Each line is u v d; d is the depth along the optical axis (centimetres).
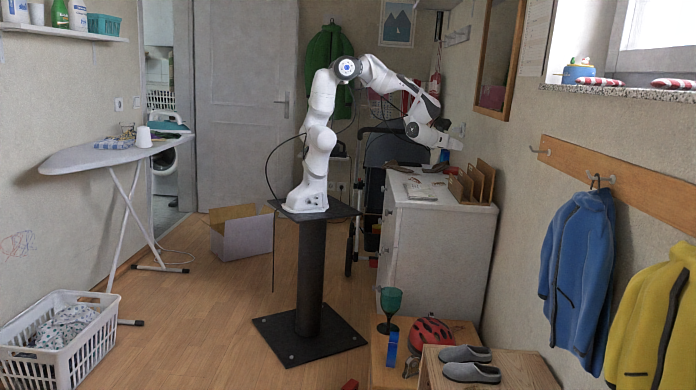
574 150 111.7
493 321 169.3
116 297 204.4
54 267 211.4
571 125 118.0
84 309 195.0
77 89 219.3
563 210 99.6
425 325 154.9
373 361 147.4
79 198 227.8
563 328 100.0
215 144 382.4
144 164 297.1
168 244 325.5
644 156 86.5
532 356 122.0
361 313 249.7
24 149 186.3
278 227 376.5
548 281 109.5
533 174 141.4
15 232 184.4
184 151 384.8
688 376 60.2
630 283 75.6
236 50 361.7
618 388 76.7
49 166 172.7
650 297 66.2
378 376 140.1
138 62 278.4
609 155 98.9
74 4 197.2
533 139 143.4
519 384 110.1
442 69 316.9
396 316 176.3
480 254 173.0
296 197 199.1
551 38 134.2
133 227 288.0
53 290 211.6
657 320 66.3
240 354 206.4
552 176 127.5
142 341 210.4
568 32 132.6
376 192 286.1
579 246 93.2
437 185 197.1
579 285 93.7
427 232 171.3
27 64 184.0
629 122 92.2
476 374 108.9
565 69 125.7
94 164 185.1
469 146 225.5
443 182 197.1
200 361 199.4
